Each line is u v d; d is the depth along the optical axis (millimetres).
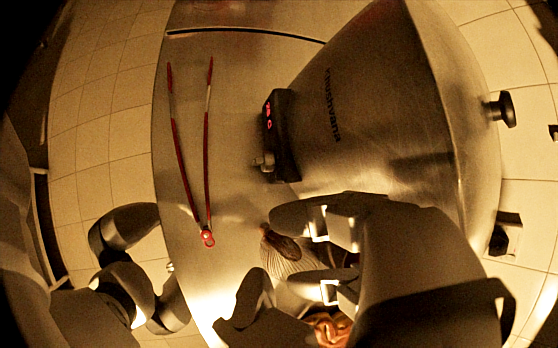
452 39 63
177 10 160
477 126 70
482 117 74
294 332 53
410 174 91
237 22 217
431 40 53
